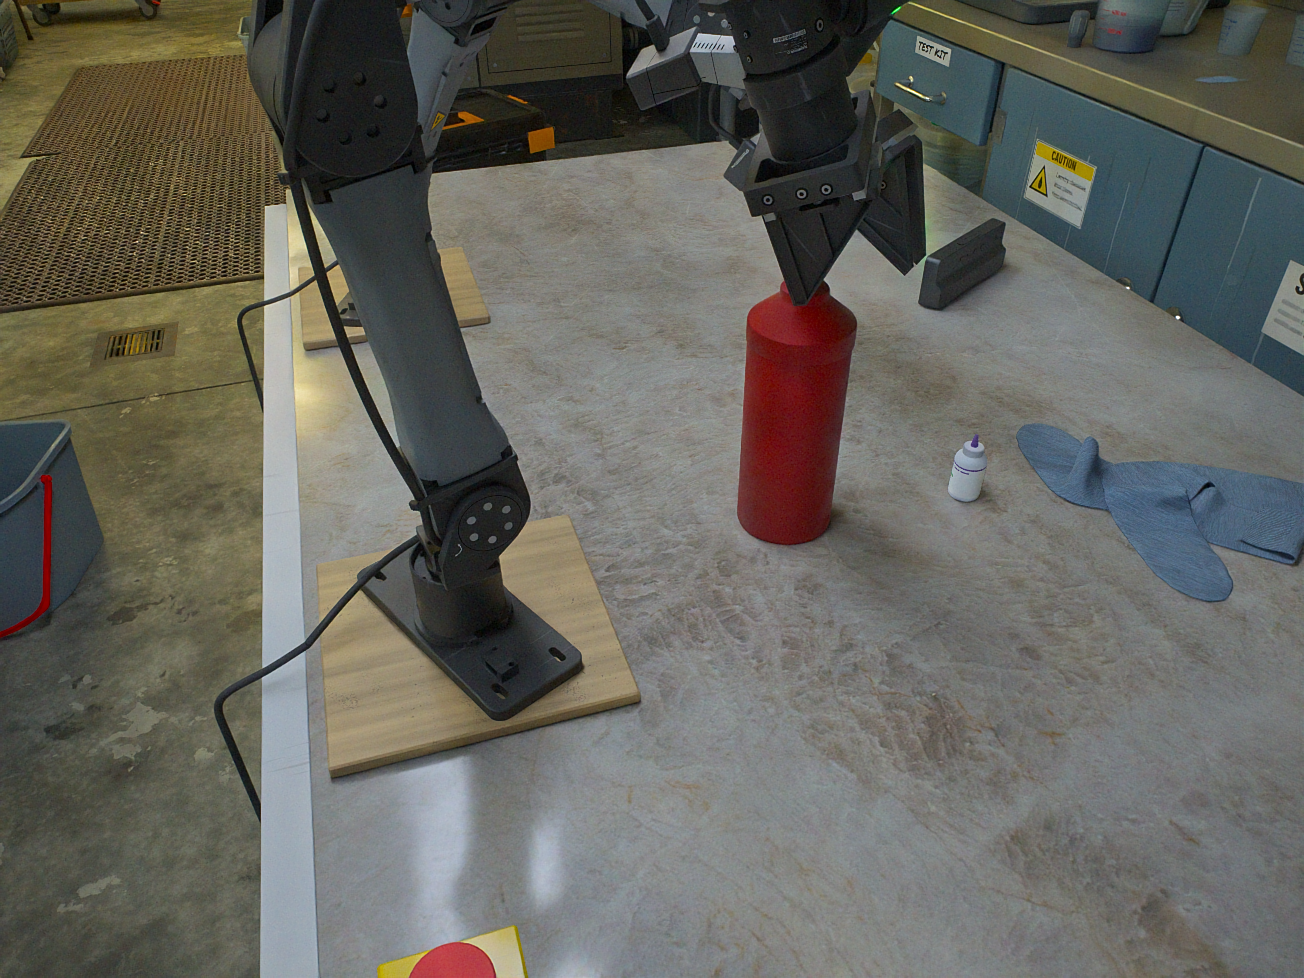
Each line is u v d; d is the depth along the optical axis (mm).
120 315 2781
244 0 6410
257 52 465
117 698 1644
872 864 562
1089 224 1537
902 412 947
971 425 927
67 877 1381
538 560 761
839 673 679
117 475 2158
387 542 797
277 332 1098
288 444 918
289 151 439
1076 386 982
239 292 2894
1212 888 548
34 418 2349
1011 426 925
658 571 766
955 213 1353
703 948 524
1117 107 1432
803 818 587
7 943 1305
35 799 1485
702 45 583
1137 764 616
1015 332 1075
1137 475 853
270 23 467
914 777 610
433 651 671
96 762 1539
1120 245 1484
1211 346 1045
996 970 513
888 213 827
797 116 576
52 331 2707
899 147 790
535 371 1017
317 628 678
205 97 4531
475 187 1454
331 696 653
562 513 826
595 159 1549
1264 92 1351
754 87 574
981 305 1128
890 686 669
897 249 838
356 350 1057
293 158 444
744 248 1265
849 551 783
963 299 1141
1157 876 554
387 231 495
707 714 651
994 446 899
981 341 1059
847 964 516
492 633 684
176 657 1718
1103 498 831
